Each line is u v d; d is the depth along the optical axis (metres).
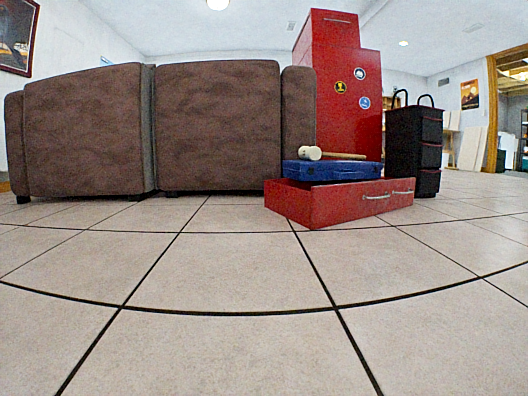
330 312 0.280
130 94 0.839
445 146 3.593
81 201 0.960
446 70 3.380
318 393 0.163
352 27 1.115
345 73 1.155
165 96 0.917
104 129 0.855
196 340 0.233
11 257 0.363
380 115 1.207
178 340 0.231
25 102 0.773
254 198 1.017
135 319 0.258
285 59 3.903
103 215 0.735
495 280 0.278
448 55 2.779
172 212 0.789
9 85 1.198
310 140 0.978
